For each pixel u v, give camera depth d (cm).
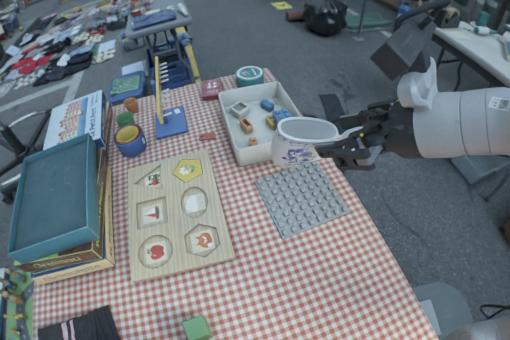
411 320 42.3
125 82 209.9
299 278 49.6
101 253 48.0
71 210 46.4
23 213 46.4
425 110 25.7
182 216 58.1
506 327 42.1
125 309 47.0
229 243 53.7
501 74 99.1
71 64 273.7
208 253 53.3
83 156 55.1
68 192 49.1
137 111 84.5
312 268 50.6
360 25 255.3
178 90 89.9
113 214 60.7
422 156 28.6
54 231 43.6
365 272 49.1
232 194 62.4
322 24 256.9
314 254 52.3
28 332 104.7
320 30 263.2
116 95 199.5
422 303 81.0
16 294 110.4
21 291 118.3
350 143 34.6
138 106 86.2
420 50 21.6
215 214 58.0
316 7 250.5
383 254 51.0
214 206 59.3
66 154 56.0
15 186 149.4
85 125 68.7
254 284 49.5
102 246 50.0
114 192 64.7
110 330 43.8
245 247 54.3
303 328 43.8
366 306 45.1
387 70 21.9
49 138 66.9
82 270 49.3
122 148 68.3
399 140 28.9
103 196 55.8
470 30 128.0
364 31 279.7
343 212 57.2
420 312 42.9
